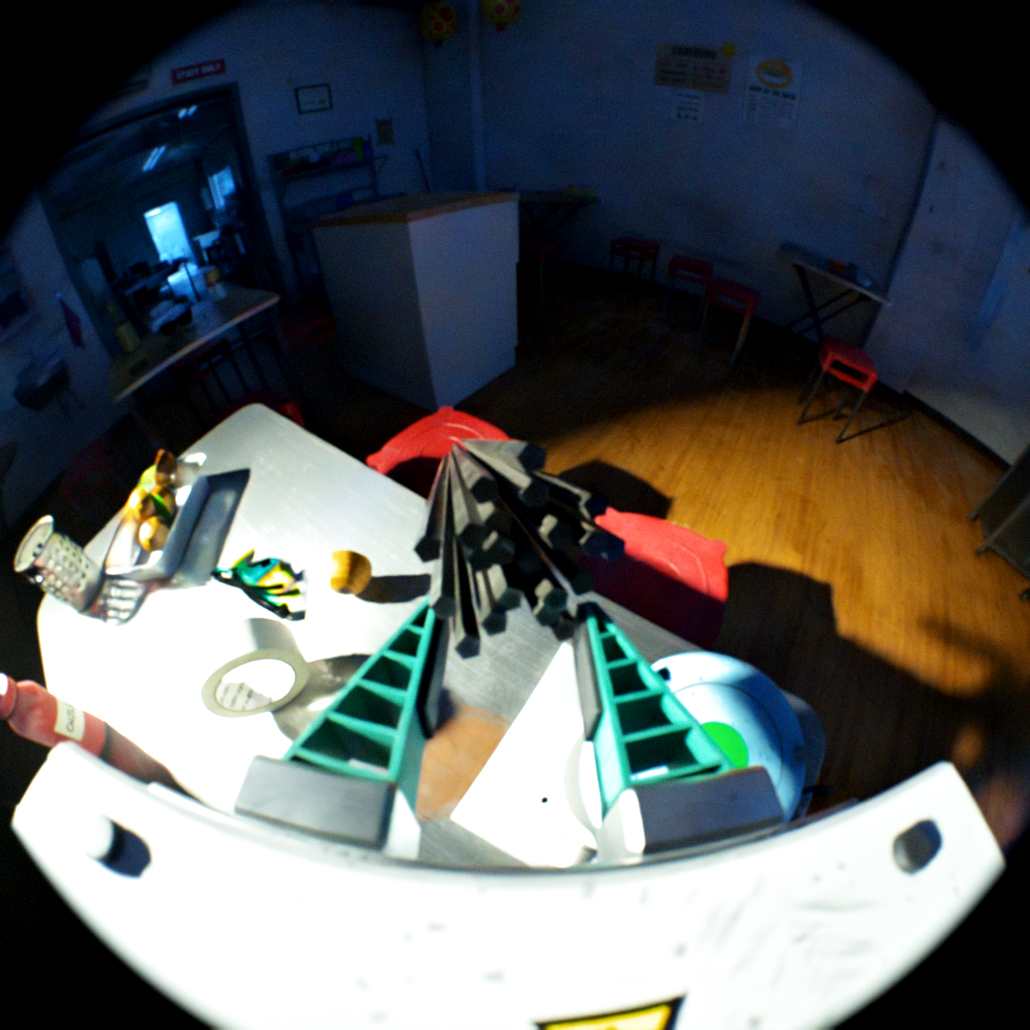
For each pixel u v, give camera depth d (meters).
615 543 0.090
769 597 1.187
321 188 2.403
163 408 2.116
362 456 1.644
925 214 1.144
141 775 0.244
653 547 0.768
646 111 1.849
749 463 1.600
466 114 2.373
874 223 1.502
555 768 0.228
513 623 0.381
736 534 1.357
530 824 0.254
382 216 1.143
